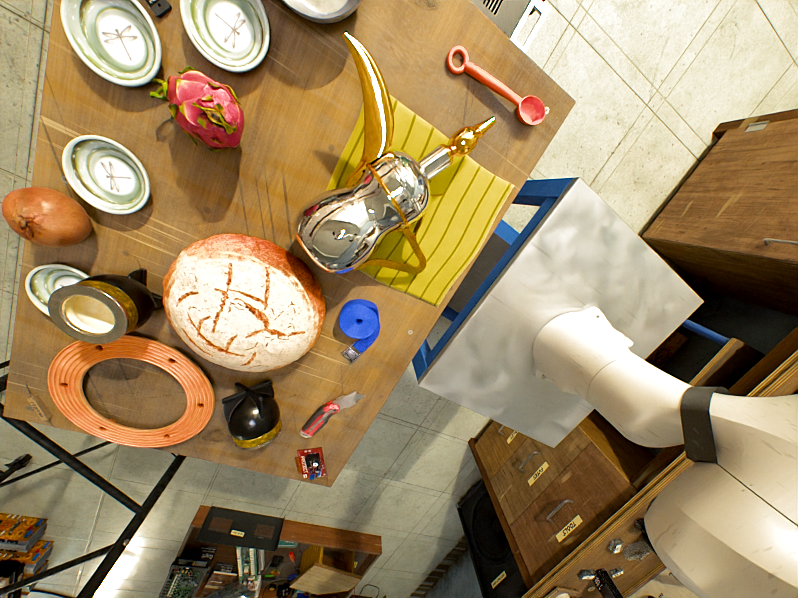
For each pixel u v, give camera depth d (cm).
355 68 38.8
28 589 170.2
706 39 117.4
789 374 80.5
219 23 34.5
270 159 41.5
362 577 217.3
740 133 121.6
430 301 54.2
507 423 66.7
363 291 51.6
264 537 180.7
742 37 119.1
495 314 54.4
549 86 43.0
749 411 30.2
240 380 55.1
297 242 46.6
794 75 128.3
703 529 28.6
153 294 46.0
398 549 230.2
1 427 139.5
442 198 47.1
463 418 182.8
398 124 41.9
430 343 156.6
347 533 208.4
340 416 62.2
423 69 39.9
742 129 121.6
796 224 94.7
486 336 56.1
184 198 41.8
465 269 52.8
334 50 37.7
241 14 34.5
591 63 114.8
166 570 199.1
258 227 44.8
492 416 65.1
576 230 49.9
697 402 33.7
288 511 193.4
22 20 88.0
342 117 40.7
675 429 36.0
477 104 42.5
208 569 182.5
